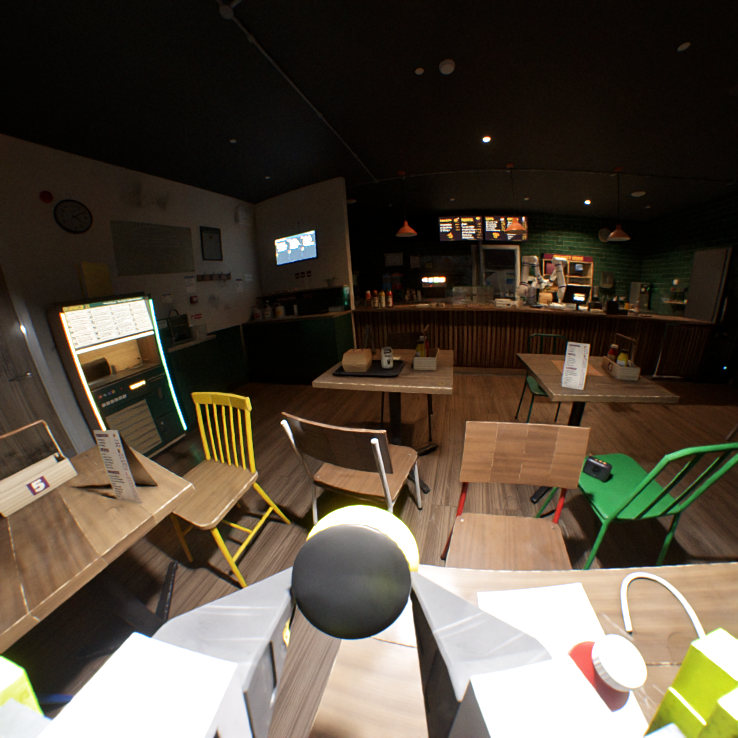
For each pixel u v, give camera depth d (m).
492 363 3.235
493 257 8.334
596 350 2.684
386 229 5.330
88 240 1.411
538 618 0.237
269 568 0.981
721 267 1.768
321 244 3.337
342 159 2.420
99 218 1.453
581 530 0.963
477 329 3.173
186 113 1.198
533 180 2.753
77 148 1.096
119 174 1.505
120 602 0.487
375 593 0.063
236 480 1.000
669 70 0.736
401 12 0.734
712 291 1.931
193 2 0.549
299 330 3.245
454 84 1.241
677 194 2.135
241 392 3.335
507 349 3.108
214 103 1.188
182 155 1.667
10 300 0.974
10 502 0.357
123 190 1.582
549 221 4.161
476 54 0.964
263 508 1.372
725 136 1.023
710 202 2.007
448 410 2.463
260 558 1.031
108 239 1.571
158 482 0.554
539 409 2.256
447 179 3.065
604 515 0.623
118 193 1.548
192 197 2.336
